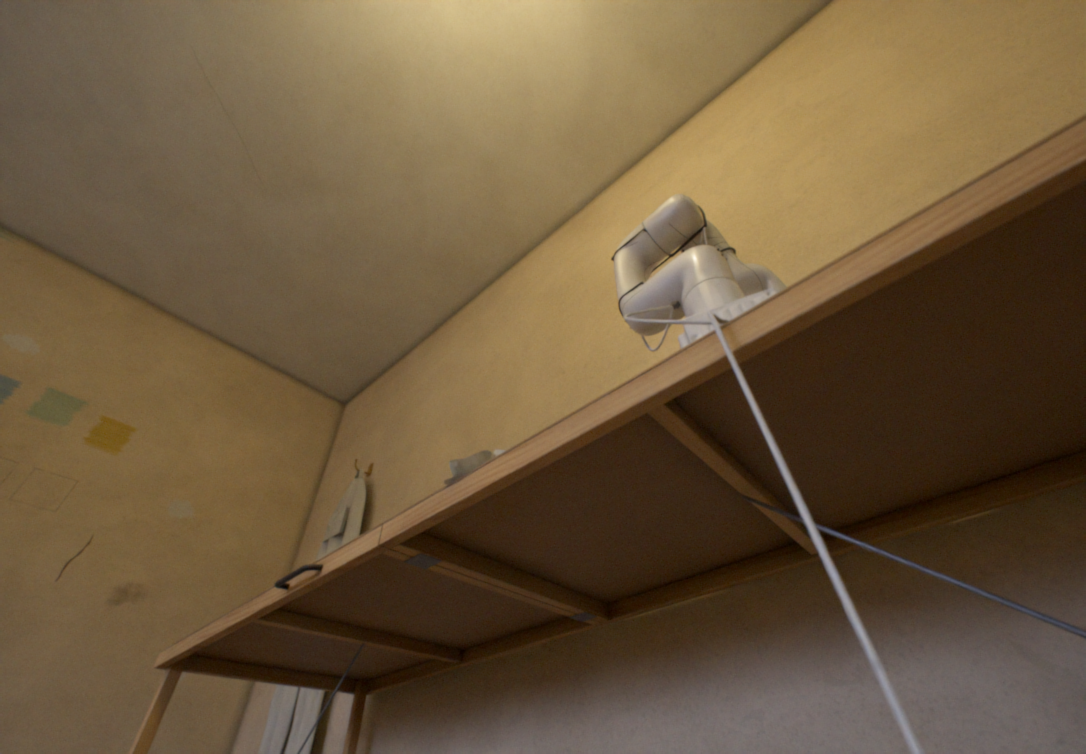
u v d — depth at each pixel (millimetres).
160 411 2177
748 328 412
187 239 2138
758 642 795
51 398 1897
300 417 2720
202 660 1125
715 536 760
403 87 1738
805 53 1557
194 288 2329
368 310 2472
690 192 1601
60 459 1826
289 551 2310
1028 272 402
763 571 804
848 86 1336
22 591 1587
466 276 2346
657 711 847
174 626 1843
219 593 2007
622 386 486
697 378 435
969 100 1047
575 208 2110
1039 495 635
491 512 669
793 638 764
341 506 2032
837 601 749
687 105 1823
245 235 2136
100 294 2225
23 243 2086
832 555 757
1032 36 1022
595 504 665
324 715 1509
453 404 1996
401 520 650
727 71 1745
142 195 1985
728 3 1598
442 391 2135
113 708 1615
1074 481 611
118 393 2083
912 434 572
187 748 1705
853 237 1072
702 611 882
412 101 1772
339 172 1951
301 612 934
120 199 1993
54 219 2044
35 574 1629
